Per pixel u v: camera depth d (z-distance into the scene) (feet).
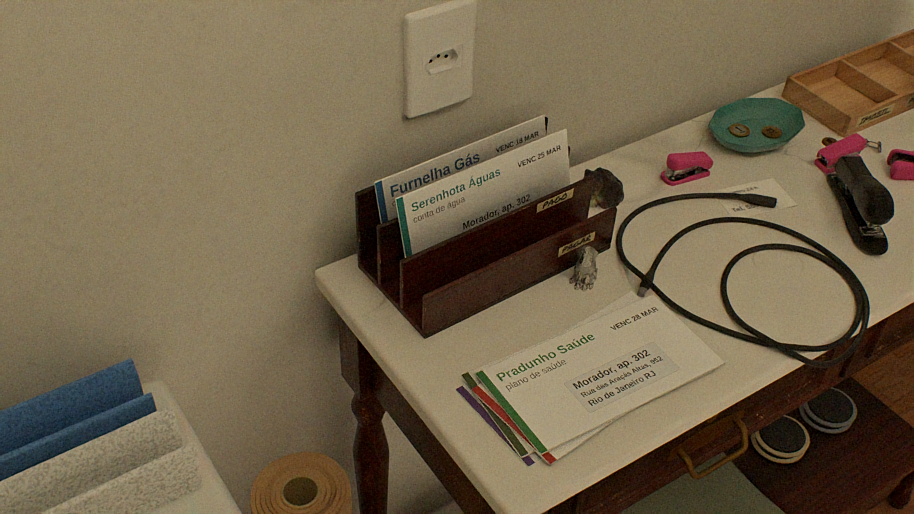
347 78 3.303
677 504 5.344
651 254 3.732
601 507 3.395
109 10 2.716
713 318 3.498
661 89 4.271
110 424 3.144
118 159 3.005
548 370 3.255
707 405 3.219
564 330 3.427
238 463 4.183
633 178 4.062
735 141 4.236
